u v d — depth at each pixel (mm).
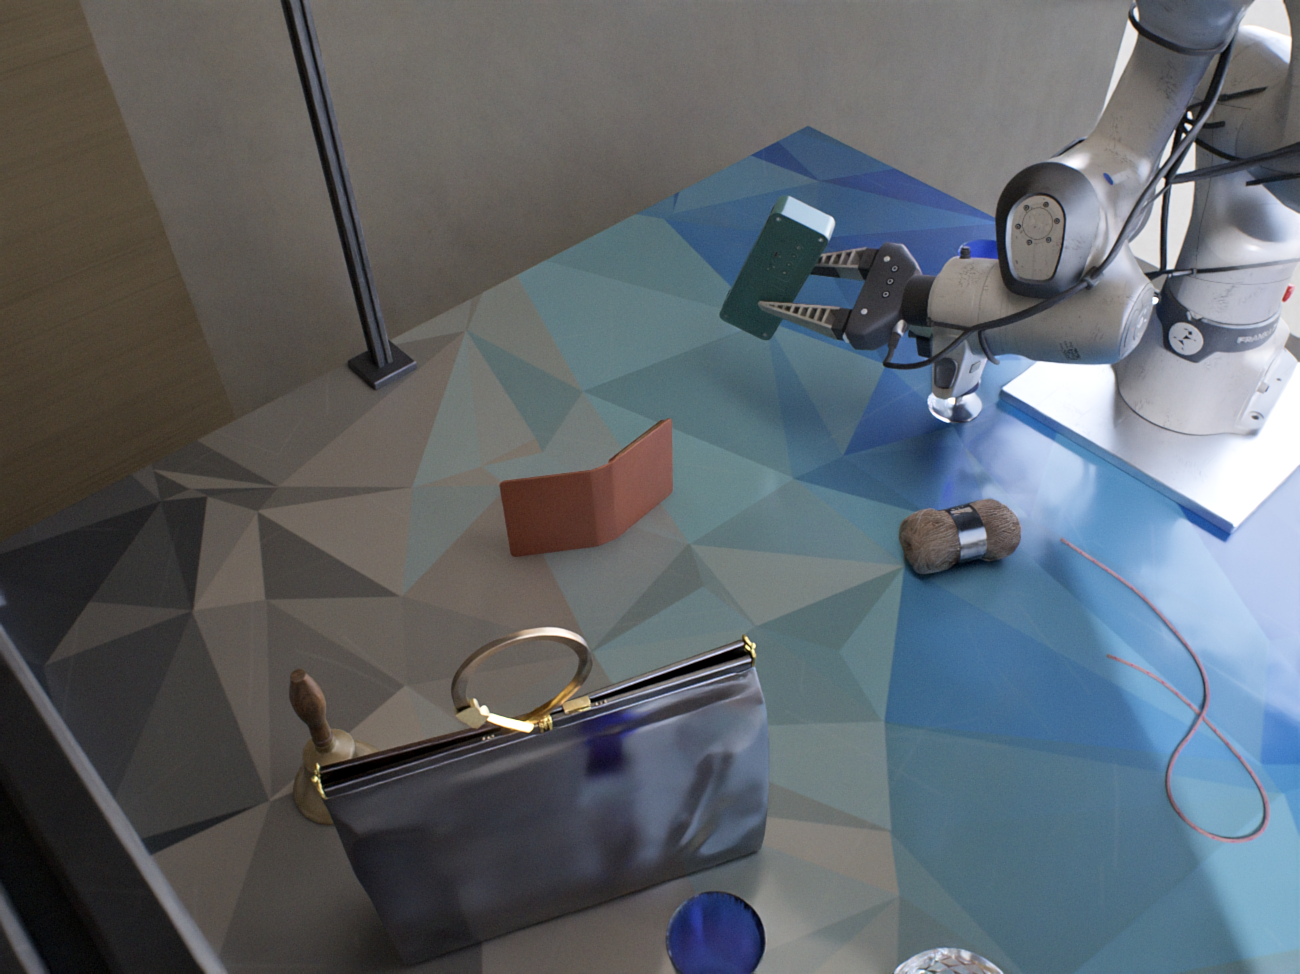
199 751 1041
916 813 989
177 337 1449
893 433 1311
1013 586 1157
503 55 1542
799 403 1348
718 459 1287
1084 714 1053
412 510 1241
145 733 1055
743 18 1800
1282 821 978
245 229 1430
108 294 1357
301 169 1436
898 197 1643
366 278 1303
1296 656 1093
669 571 1177
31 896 177
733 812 910
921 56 2163
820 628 1125
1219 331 1195
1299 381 1339
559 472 1277
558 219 1774
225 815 997
